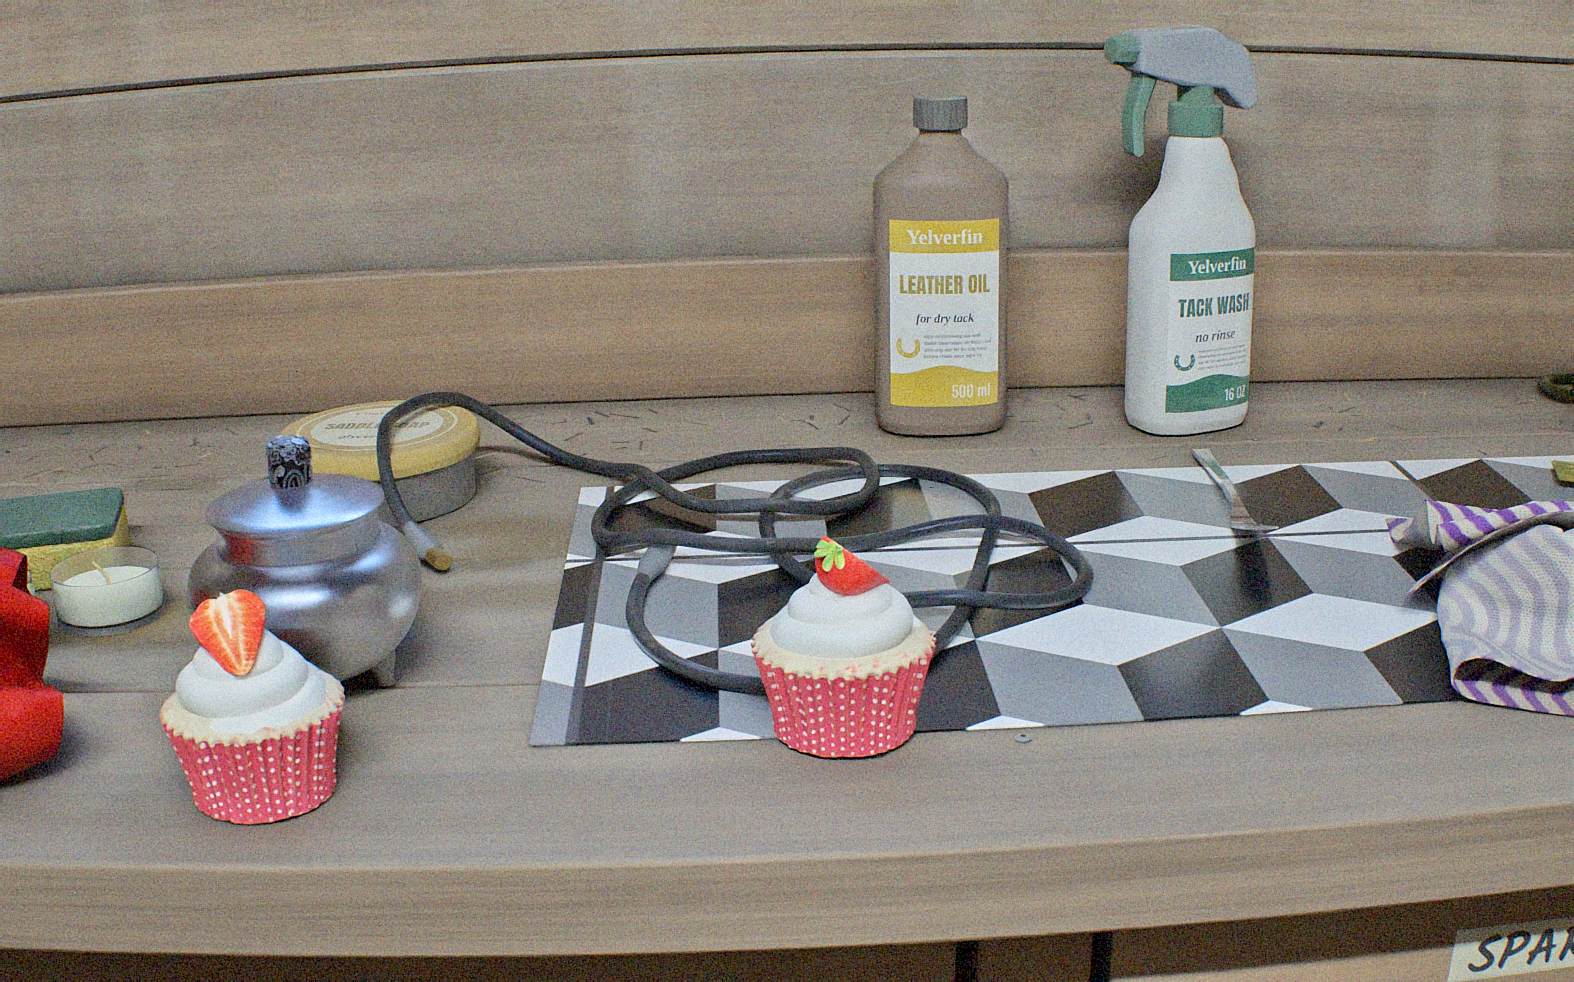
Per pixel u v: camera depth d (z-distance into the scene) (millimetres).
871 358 1139
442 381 1131
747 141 1113
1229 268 1015
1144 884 608
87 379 1119
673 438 1062
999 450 1029
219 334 1114
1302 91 1115
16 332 1106
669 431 1076
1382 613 777
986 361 1035
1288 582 816
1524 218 1148
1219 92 1011
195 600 691
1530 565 727
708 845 606
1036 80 1107
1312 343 1148
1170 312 1014
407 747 679
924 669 667
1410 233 1149
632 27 1086
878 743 663
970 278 1016
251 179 1105
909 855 600
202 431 1104
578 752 674
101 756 669
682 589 827
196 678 612
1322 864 610
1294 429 1056
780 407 1120
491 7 1077
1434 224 1147
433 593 833
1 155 1089
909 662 652
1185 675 723
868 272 1120
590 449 1045
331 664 691
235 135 1095
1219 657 739
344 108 1093
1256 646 748
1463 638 710
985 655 748
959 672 733
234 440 1083
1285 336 1145
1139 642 756
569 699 716
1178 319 1015
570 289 1116
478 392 1135
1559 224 1150
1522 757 641
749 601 812
